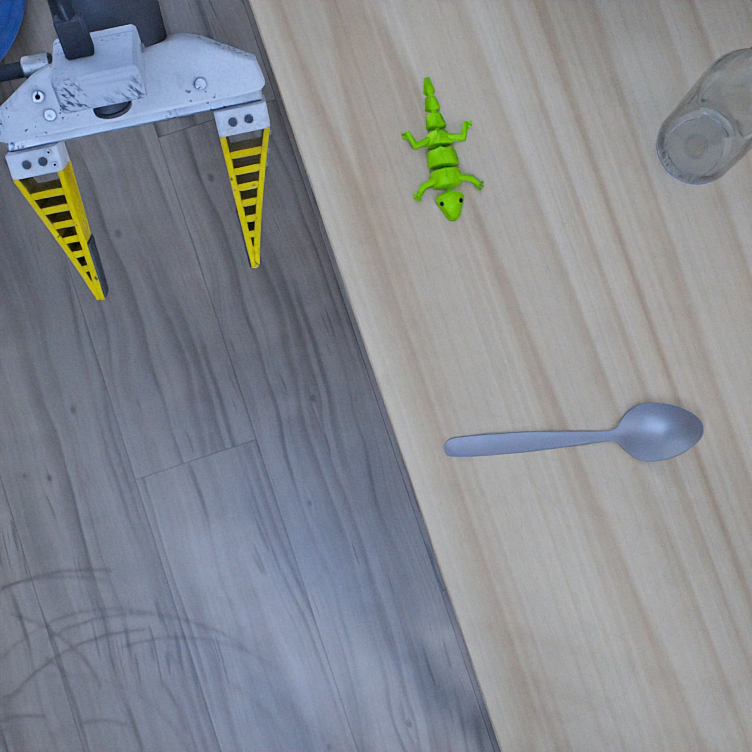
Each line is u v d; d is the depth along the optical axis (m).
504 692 0.828
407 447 0.843
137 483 1.736
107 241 1.768
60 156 0.557
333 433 1.743
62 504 1.734
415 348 0.849
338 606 1.721
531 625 0.832
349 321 1.758
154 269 1.764
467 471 0.841
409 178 0.860
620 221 0.857
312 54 0.868
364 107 0.865
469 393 0.846
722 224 0.857
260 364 1.752
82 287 1.762
